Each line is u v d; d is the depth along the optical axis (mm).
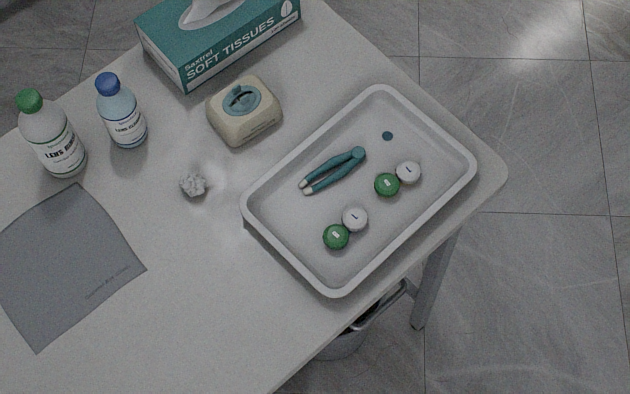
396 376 1762
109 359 1021
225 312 1045
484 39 2155
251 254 1080
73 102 1194
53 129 1034
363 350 1789
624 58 2118
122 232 1098
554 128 2029
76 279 1069
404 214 1097
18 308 1053
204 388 1002
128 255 1082
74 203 1119
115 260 1080
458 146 1119
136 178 1135
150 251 1085
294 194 1114
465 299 1836
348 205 1104
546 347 1783
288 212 1102
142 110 1185
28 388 1007
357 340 1647
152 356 1021
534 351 1779
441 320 1815
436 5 2209
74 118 1181
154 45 1157
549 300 1830
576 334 1794
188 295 1056
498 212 1931
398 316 1822
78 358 1022
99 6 2234
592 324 1803
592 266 1864
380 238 1082
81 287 1064
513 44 2146
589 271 1859
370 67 1209
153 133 1167
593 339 1788
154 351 1024
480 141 1149
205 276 1068
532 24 2174
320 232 1088
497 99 2071
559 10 2193
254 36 1202
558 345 1784
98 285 1064
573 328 1800
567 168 1978
